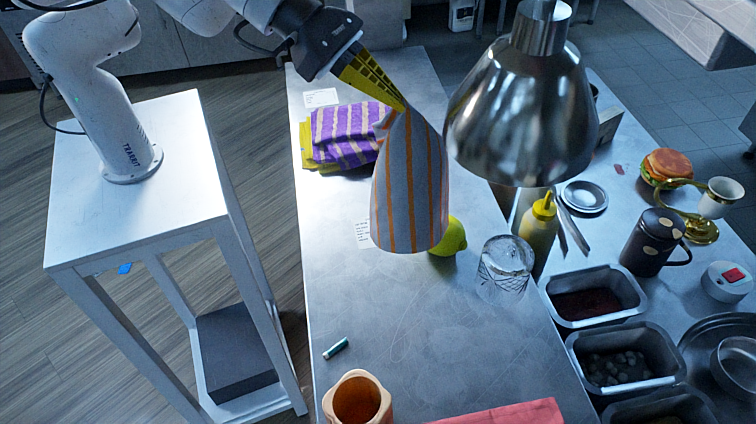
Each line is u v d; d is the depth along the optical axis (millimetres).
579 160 450
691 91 2823
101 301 924
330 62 515
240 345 1563
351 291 805
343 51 537
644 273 967
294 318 1906
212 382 1483
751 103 2728
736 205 2221
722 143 2510
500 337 740
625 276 867
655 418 775
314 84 1218
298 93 1194
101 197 929
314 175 995
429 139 586
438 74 3027
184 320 1694
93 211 905
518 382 692
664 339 782
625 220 1082
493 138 439
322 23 517
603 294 898
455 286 804
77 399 1715
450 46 3248
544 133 426
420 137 574
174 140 1038
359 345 739
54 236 866
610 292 903
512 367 708
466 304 781
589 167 1200
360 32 573
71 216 898
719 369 799
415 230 617
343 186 971
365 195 952
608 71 2989
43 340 1876
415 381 699
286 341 1841
